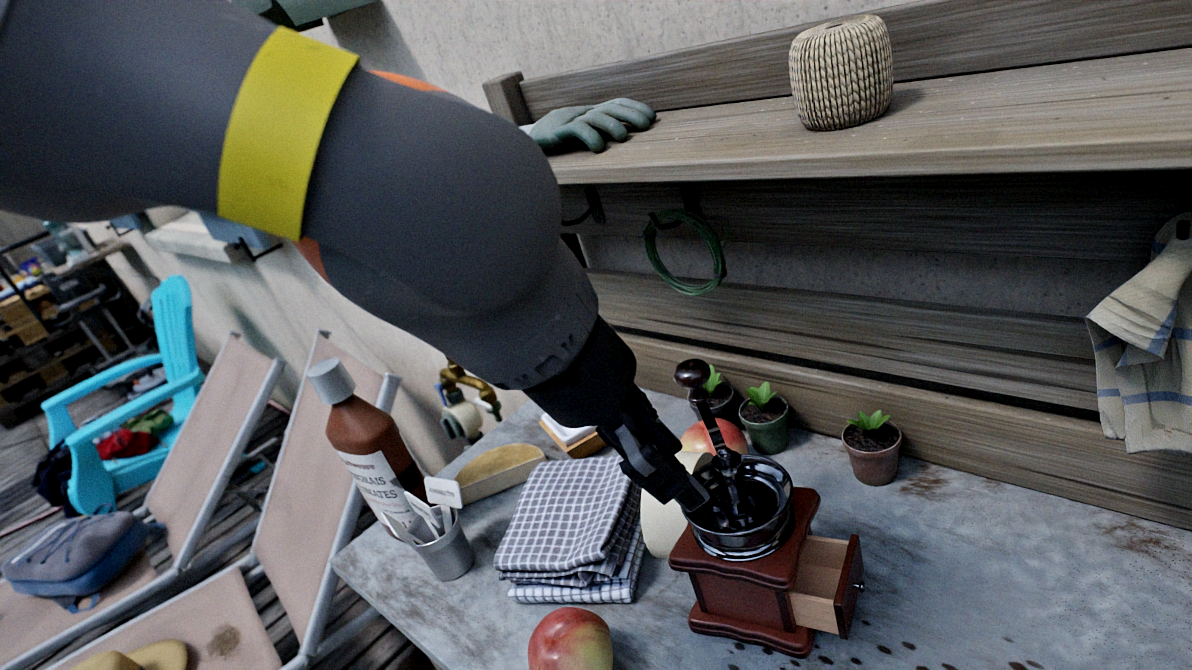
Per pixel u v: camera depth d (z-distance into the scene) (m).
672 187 0.775
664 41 0.776
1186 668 0.505
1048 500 0.663
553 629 0.613
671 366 0.964
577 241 1.044
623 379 0.453
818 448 0.820
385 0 1.079
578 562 0.688
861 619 0.614
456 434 1.485
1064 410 0.700
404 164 0.291
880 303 0.679
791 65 0.529
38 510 3.308
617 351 0.453
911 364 0.691
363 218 0.290
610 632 0.682
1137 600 0.557
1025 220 0.542
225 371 2.382
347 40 1.218
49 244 3.873
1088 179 0.498
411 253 0.304
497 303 0.343
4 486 3.685
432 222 0.302
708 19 0.724
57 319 4.996
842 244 0.667
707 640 0.642
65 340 4.888
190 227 2.894
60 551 1.974
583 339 0.419
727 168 0.555
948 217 0.582
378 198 0.289
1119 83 0.440
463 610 0.766
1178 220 0.454
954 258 0.689
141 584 2.001
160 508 2.300
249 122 0.266
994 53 0.533
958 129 0.455
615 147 0.702
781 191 0.680
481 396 1.345
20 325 4.426
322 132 0.276
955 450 0.713
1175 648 0.518
